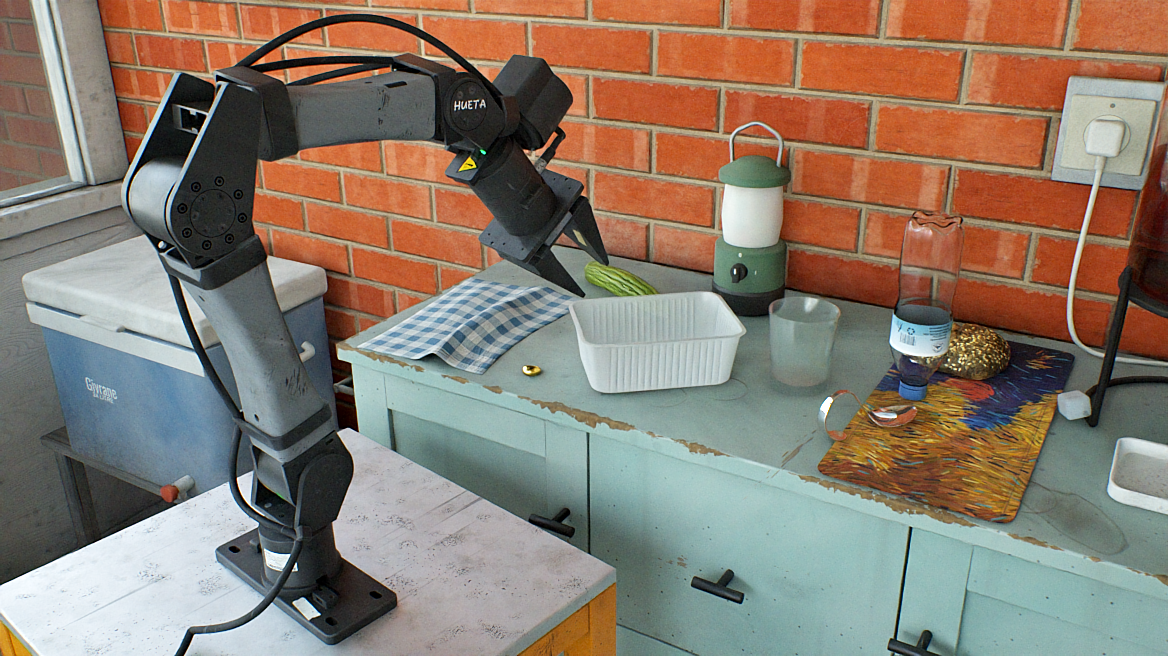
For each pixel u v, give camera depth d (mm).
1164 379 1137
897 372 1168
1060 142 1164
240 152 731
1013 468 974
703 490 1056
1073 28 1131
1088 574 855
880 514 941
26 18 2145
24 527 2092
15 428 2031
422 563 953
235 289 764
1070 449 1011
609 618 956
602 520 1147
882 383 1143
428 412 1238
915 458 993
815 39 1286
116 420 1814
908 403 1098
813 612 1036
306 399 840
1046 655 924
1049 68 1155
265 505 905
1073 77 1134
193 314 1621
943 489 942
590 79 1479
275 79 755
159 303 1666
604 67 1456
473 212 1681
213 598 910
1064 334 1249
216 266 746
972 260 1277
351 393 1337
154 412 1741
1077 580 875
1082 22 1121
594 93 1480
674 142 1440
